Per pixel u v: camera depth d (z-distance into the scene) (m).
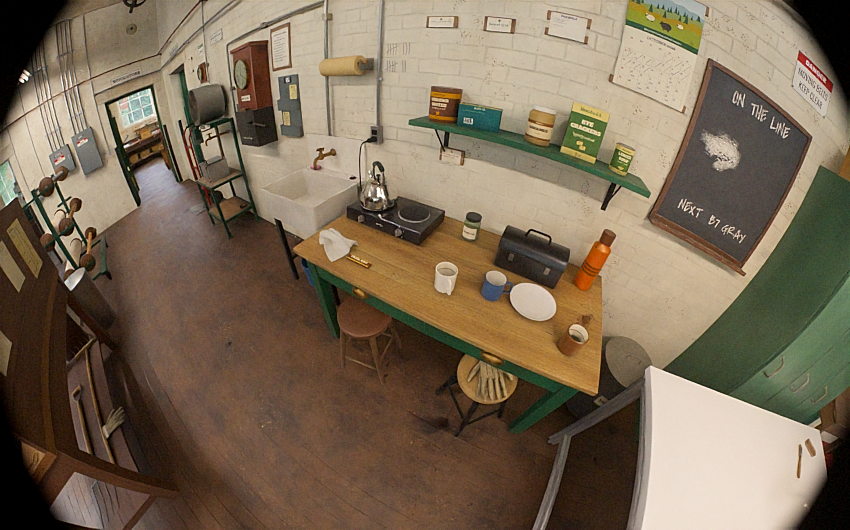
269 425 1.132
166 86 2.387
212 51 1.484
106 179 2.112
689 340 1.015
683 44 0.418
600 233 1.049
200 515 0.629
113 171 2.195
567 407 1.347
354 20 0.946
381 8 0.846
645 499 0.344
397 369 1.512
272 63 1.315
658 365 1.216
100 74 1.181
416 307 0.936
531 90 0.855
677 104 0.565
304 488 0.920
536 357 0.804
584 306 0.992
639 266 1.015
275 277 1.987
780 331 0.406
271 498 0.837
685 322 0.989
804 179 0.297
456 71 0.944
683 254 0.853
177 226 2.471
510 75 0.856
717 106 0.465
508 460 1.124
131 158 4.577
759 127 0.376
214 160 2.022
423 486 1.012
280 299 1.821
